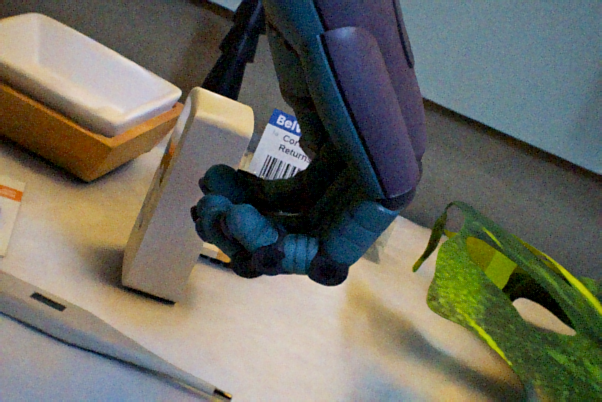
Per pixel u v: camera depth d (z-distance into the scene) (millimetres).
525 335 462
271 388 440
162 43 770
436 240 590
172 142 469
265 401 427
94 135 546
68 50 627
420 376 523
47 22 630
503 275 627
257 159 674
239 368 444
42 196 528
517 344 452
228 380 430
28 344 390
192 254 463
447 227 808
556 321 717
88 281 460
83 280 459
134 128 572
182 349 438
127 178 609
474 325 446
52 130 556
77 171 566
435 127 783
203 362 435
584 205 799
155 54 773
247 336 478
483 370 569
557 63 743
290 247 331
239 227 328
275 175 676
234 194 373
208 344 453
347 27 281
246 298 518
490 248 662
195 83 779
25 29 619
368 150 299
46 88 550
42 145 567
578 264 814
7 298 399
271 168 675
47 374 376
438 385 522
